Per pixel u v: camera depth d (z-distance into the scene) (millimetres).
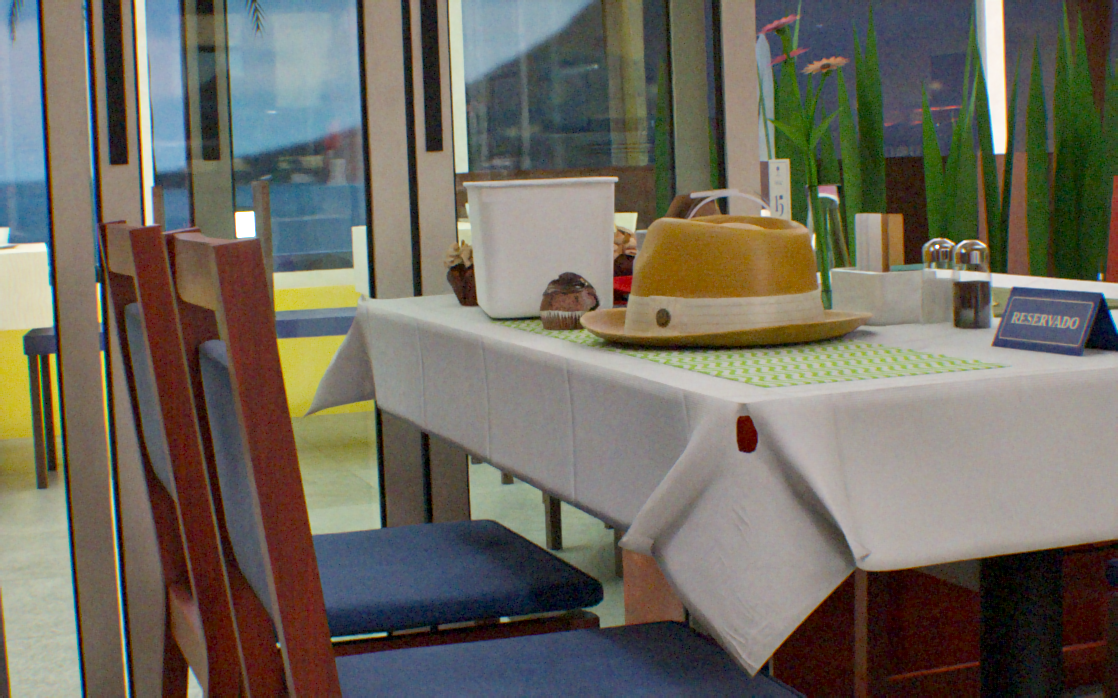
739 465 1258
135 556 2417
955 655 3012
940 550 1296
